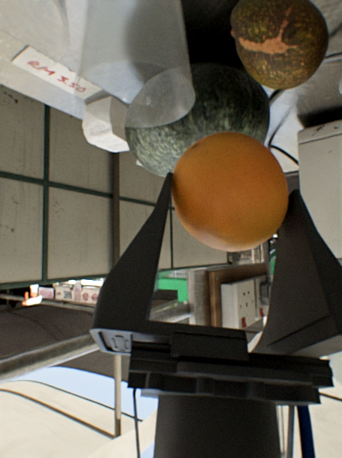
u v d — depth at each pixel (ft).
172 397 0.399
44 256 5.115
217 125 1.015
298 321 0.457
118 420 6.006
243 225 0.449
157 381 0.336
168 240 8.246
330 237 1.593
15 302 23.999
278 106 1.526
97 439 6.853
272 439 0.373
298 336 0.460
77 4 0.877
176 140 1.053
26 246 4.888
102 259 6.216
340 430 6.909
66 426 7.439
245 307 1.725
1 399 9.342
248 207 0.435
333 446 6.357
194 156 0.461
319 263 0.422
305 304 0.441
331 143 1.619
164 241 8.087
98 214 6.220
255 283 1.908
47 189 5.261
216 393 0.355
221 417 0.361
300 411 0.447
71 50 1.072
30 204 5.001
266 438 0.366
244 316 1.702
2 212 4.613
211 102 0.984
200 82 0.987
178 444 0.361
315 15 0.785
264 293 1.925
